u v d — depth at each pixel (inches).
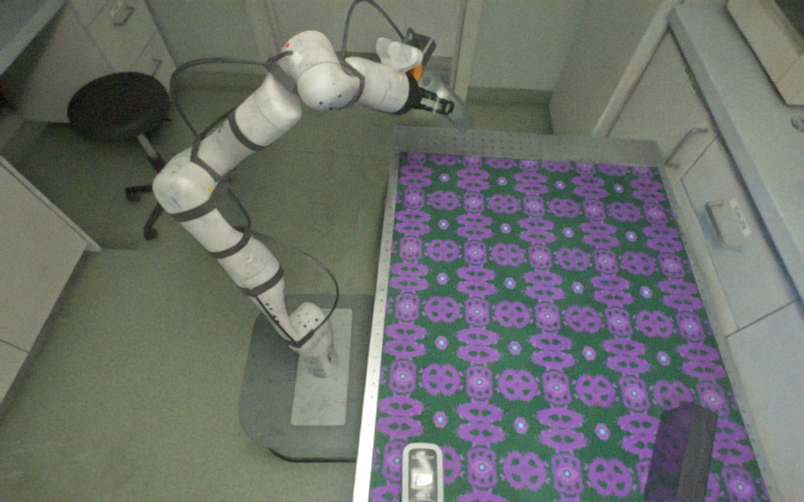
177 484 52.96
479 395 30.98
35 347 61.02
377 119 88.50
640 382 31.66
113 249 70.85
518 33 78.44
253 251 31.57
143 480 53.13
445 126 87.70
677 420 27.84
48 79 72.66
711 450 25.48
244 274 31.91
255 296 32.89
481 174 42.32
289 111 24.20
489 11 75.39
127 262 69.58
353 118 88.55
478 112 90.12
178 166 27.12
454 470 28.38
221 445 55.37
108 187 77.82
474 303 34.86
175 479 53.24
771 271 33.70
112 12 68.79
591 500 27.58
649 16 51.44
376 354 32.52
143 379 59.68
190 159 27.69
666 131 48.98
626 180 42.19
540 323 34.03
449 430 29.69
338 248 71.63
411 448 26.99
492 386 31.34
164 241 71.84
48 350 61.66
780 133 36.44
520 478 28.19
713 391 31.39
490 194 40.98
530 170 42.70
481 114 89.80
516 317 34.27
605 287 35.83
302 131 86.29
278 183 78.95
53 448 54.89
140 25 75.86
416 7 78.54
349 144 84.55
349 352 49.66
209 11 78.64
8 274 53.69
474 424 29.93
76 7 61.62
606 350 32.93
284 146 83.99
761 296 34.49
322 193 77.85
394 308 34.52
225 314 65.03
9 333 54.33
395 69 27.23
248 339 62.99
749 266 35.89
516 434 29.62
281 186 78.58
